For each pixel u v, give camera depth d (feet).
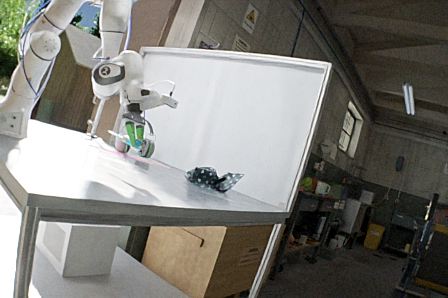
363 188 22.897
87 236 4.631
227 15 7.597
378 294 10.332
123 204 2.256
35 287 3.725
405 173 21.272
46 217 1.803
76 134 6.158
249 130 5.504
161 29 7.597
